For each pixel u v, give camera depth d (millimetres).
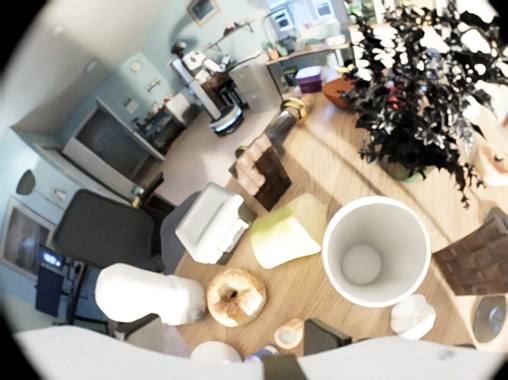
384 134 138
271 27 1387
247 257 249
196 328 210
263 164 219
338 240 141
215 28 1557
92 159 2085
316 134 328
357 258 173
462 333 54
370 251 170
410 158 150
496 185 93
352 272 167
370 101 112
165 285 184
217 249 232
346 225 134
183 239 237
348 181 240
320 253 204
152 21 1447
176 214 900
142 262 622
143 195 790
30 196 577
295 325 138
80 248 371
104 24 643
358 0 611
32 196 602
